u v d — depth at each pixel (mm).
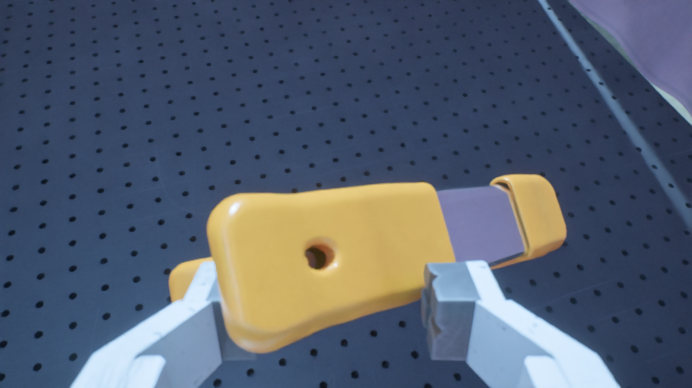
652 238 425
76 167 436
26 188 419
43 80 500
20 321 350
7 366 332
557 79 547
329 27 580
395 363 348
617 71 562
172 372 91
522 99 523
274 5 601
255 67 530
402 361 349
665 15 520
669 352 364
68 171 433
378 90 519
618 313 381
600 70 561
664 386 349
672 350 365
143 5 586
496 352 94
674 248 420
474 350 101
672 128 510
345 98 509
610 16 598
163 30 559
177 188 428
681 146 495
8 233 393
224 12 586
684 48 506
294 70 530
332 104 502
